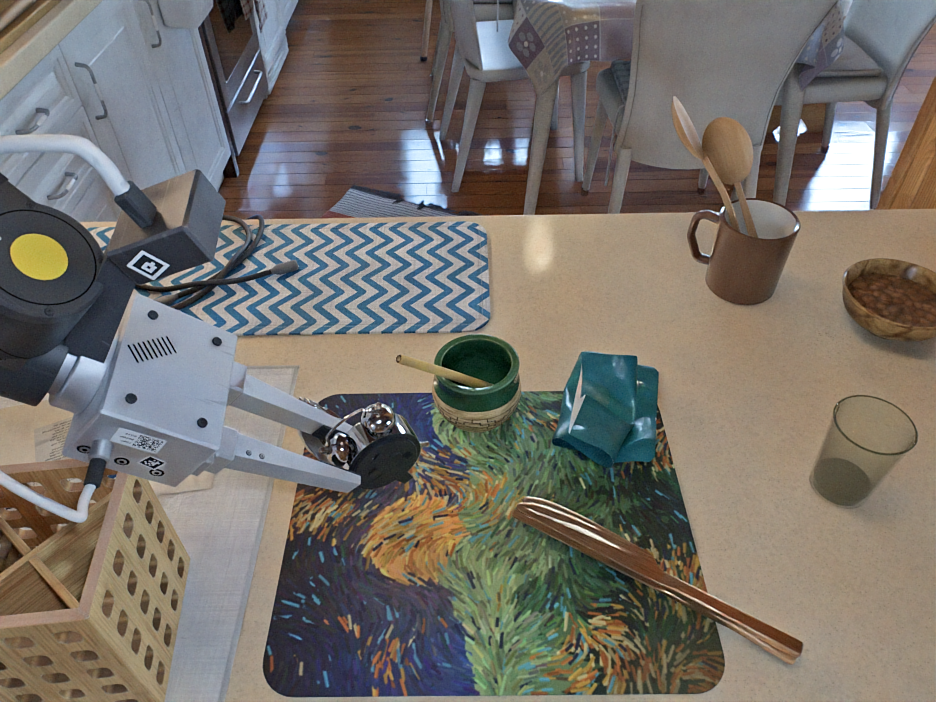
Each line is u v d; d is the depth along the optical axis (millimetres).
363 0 4144
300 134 3000
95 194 1701
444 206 2593
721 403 708
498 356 693
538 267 869
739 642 538
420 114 3111
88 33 1679
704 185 2590
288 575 581
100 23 1735
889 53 2232
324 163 2826
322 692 515
